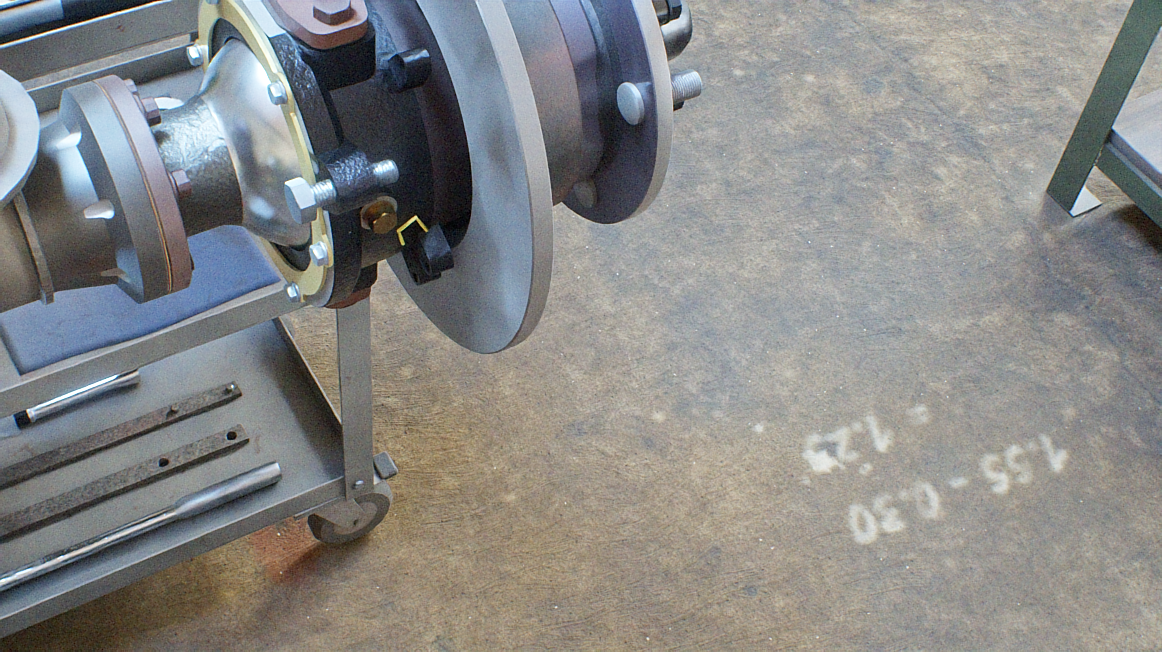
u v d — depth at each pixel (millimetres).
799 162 2170
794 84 2283
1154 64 2401
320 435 1608
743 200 2109
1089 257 2098
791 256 2046
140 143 710
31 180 709
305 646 1605
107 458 1564
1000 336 1986
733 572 1713
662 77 776
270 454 1586
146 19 1001
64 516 1514
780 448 1834
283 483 1564
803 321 1971
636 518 1749
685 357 1914
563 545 1717
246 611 1626
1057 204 2163
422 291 900
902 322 1986
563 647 1632
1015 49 2391
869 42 2367
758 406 1873
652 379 1886
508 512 1739
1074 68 2373
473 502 1744
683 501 1771
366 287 850
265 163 743
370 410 1472
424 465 1771
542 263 737
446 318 878
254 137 741
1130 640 1700
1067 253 2099
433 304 890
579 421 1833
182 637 1598
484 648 1623
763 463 1817
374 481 1621
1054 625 1704
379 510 1671
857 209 2118
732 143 2184
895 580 1725
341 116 727
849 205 2122
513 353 1893
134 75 1463
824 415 1873
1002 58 2372
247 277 1322
